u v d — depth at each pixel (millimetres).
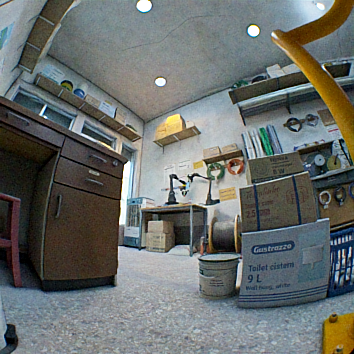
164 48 2409
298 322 190
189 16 1714
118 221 910
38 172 1018
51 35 1207
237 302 497
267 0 988
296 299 305
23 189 891
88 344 228
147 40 2245
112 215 885
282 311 297
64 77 2565
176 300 613
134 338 298
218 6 1425
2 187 752
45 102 2298
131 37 2172
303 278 329
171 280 952
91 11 1546
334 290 199
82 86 2659
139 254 2118
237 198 2363
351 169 866
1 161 767
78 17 1602
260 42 1861
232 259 625
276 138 2082
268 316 306
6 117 463
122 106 3950
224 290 576
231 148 2457
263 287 422
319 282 270
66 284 584
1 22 369
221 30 1869
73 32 1878
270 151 2053
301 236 405
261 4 1114
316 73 222
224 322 358
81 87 2641
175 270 1241
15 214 524
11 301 275
